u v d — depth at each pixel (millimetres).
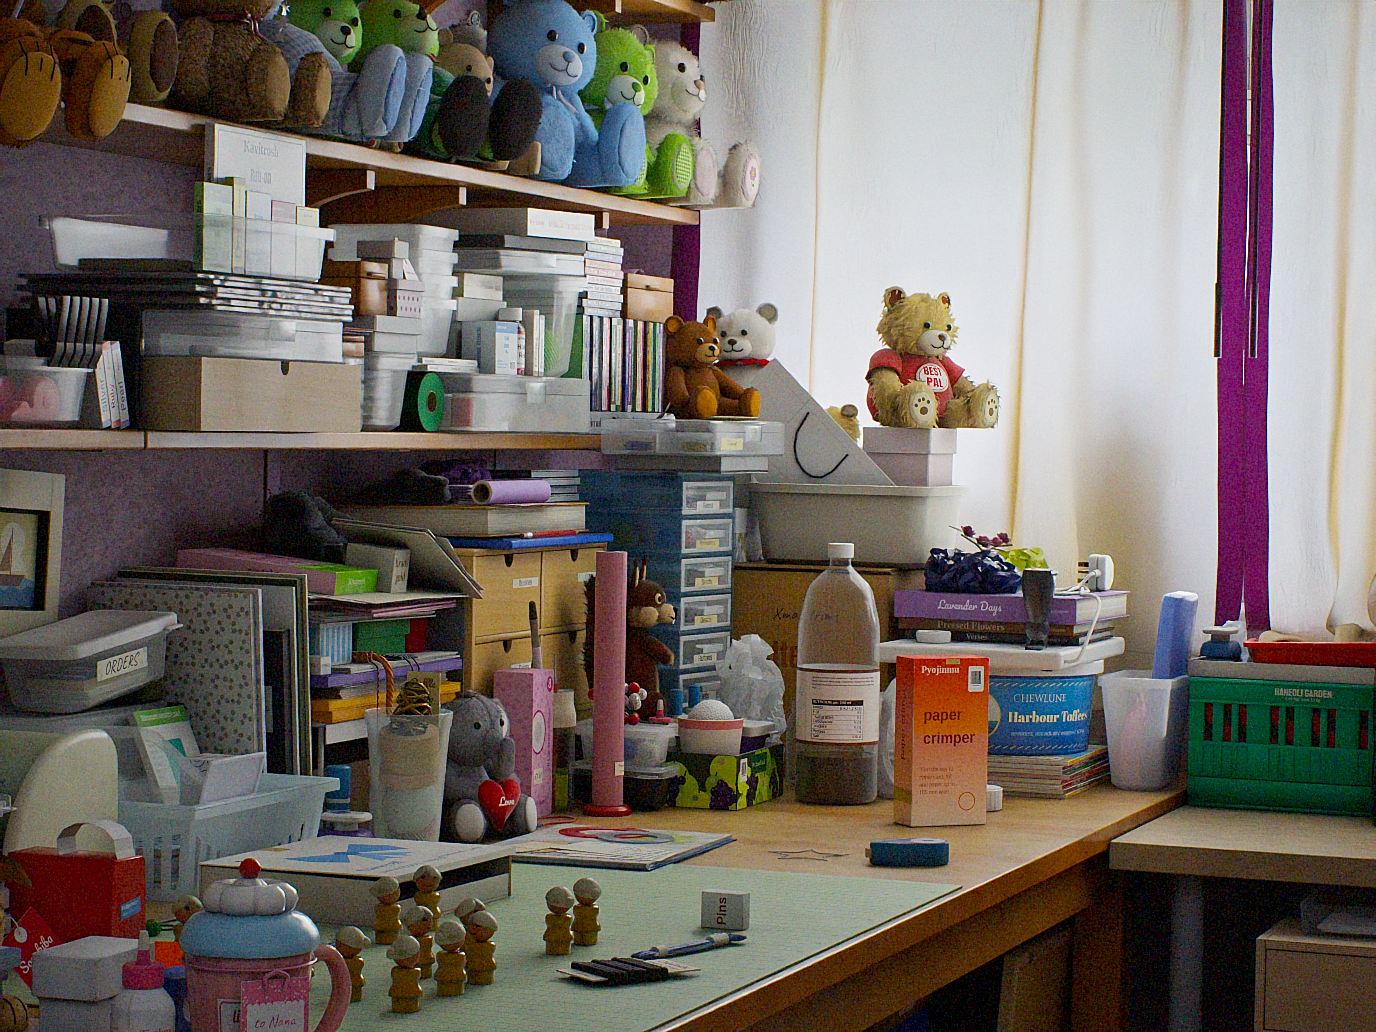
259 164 3207
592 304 4049
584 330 4026
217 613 3283
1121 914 3890
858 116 4364
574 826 3572
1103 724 4383
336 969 2199
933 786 3681
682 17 4394
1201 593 4231
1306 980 3566
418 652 3624
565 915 2731
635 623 3900
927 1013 3736
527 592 3801
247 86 3145
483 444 3761
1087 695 4079
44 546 3241
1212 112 4191
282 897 2137
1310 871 3630
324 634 3384
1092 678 4089
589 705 3983
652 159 4152
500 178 3785
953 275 4377
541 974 2632
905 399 4131
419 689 3206
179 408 3054
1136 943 4372
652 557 3949
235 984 2117
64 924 2643
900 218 4376
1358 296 4100
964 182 4364
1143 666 4283
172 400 3057
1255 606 4196
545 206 4080
